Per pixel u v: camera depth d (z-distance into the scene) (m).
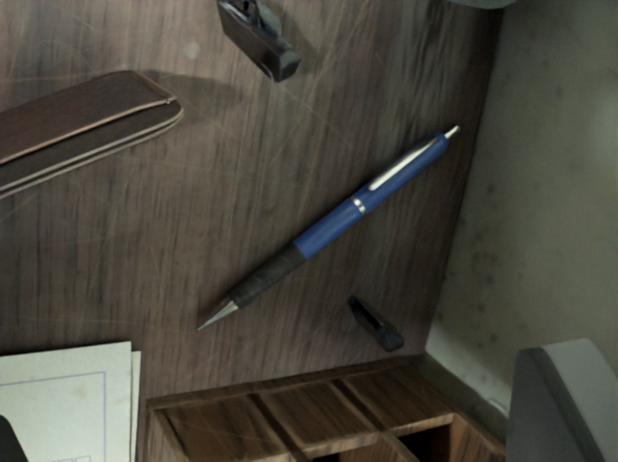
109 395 0.271
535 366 0.064
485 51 0.306
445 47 0.295
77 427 0.269
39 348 0.255
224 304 0.279
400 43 0.283
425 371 0.360
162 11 0.234
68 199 0.241
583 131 0.271
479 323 0.325
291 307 0.304
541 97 0.290
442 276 0.343
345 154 0.289
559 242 0.283
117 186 0.248
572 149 0.276
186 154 0.256
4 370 0.247
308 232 0.288
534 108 0.294
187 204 0.263
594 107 0.266
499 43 0.310
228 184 0.269
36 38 0.217
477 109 0.315
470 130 0.318
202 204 0.266
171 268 0.270
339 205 0.293
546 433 0.062
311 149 0.281
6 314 0.244
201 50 0.245
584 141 0.271
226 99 0.256
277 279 0.283
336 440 0.275
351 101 0.282
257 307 0.295
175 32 0.238
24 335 0.250
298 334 0.311
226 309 0.279
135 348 0.274
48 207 0.238
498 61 0.311
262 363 0.307
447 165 0.318
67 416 0.265
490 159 0.317
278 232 0.287
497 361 0.315
